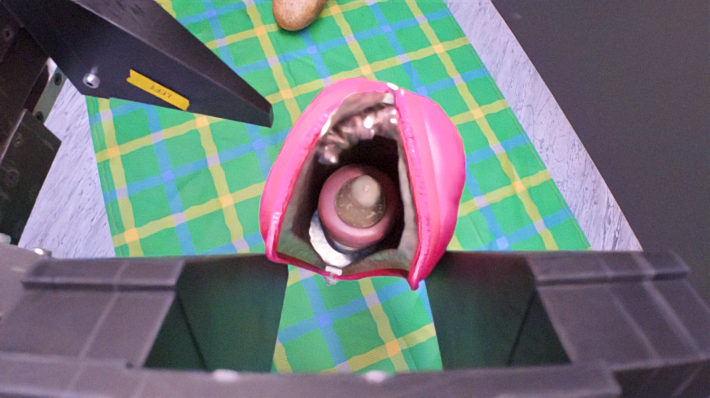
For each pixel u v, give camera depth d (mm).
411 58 524
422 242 94
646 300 53
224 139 471
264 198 99
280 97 493
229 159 464
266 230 101
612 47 405
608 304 53
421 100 102
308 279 425
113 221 432
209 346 68
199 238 433
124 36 129
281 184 92
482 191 470
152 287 56
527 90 521
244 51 512
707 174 350
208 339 68
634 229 462
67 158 453
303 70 508
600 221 468
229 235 436
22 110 140
